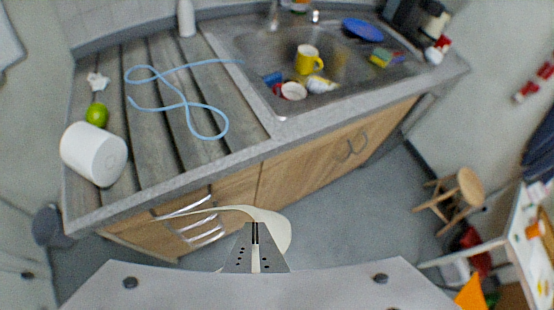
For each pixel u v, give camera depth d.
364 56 0.741
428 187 1.594
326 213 1.353
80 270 0.859
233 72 0.560
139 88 0.481
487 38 0.865
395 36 0.942
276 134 0.471
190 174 0.390
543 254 0.569
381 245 1.280
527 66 0.697
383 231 1.336
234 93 0.515
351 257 1.217
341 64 0.797
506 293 0.957
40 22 0.342
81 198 0.314
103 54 0.541
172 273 0.072
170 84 0.502
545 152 0.669
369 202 1.440
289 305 0.060
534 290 0.459
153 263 1.012
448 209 1.507
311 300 0.063
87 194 0.322
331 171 1.100
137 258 1.003
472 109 1.144
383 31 0.939
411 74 0.739
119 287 0.056
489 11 0.771
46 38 0.392
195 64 0.554
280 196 0.959
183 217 0.595
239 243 0.139
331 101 0.552
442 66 0.892
